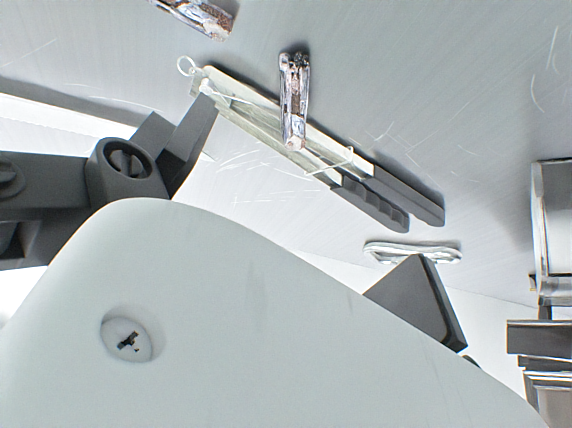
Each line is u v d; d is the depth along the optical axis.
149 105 0.251
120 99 0.249
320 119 0.239
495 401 0.063
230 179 0.333
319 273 0.054
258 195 0.354
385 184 0.275
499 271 0.438
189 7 0.164
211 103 0.103
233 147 0.285
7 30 0.200
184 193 0.376
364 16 0.164
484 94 0.194
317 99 0.222
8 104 0.255
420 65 0.185
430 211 0.305
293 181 0.319
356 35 0.175
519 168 0.247
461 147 0.239
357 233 0.400
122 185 0.063
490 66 0.176
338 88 0.211
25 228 0.062
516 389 0.533
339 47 0.184
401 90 0.203
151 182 0.068
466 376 0.062
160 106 0.251
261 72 0.209
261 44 0.190
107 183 0.061
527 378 0.353
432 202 0.309
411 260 0.134
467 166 0.257
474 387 0.061
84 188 0.064
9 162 0.055
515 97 0.191
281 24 0.176
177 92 0.235
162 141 0.090
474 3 0.147
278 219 0.399
